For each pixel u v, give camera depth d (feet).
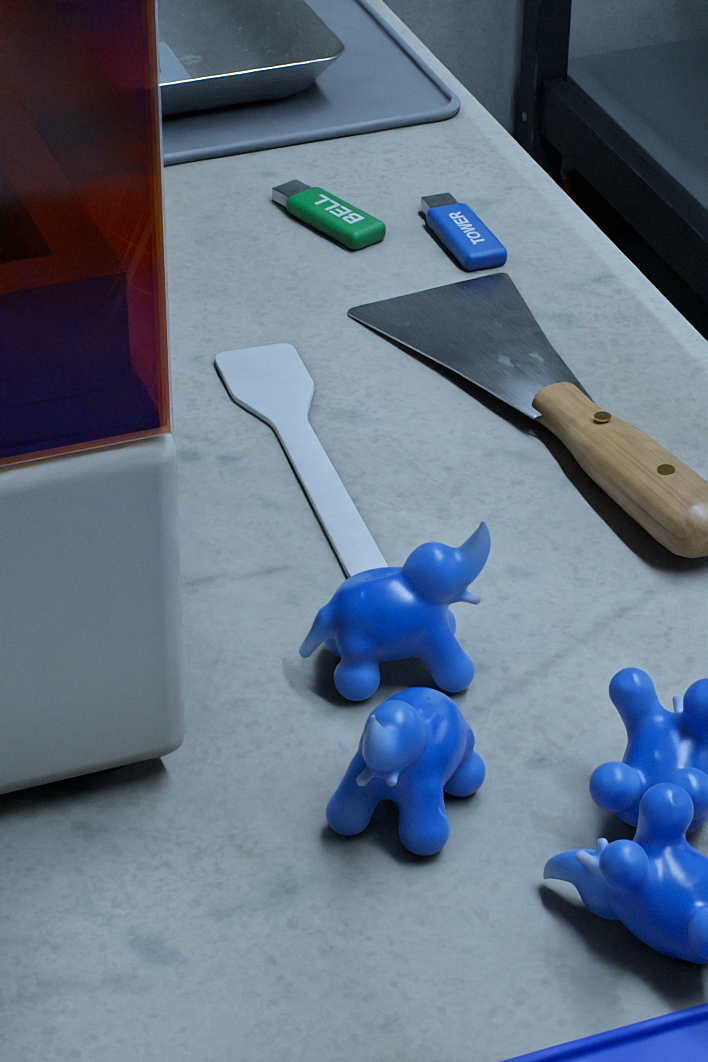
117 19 3.796
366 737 2.233
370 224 3.259
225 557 2.709
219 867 2.318
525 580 2.681
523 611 2.637
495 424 2.926
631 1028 2.139
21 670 2.266
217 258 3.237
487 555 2.486
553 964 2.221
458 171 3.437
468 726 2.365
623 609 2.641
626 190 8.233
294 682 2.537
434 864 2.324
